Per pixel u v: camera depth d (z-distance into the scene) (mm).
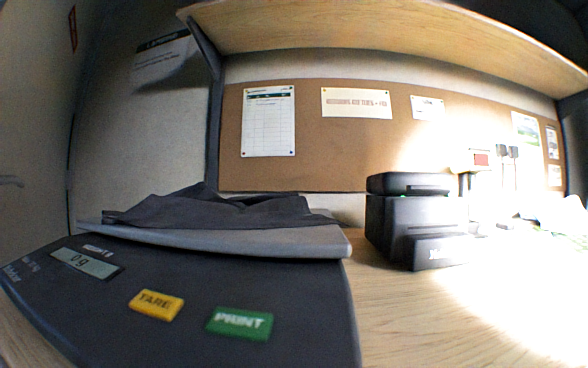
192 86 671
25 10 119
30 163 329
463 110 539
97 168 737
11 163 227
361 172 589
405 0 328
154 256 162
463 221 261
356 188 591
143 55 708
